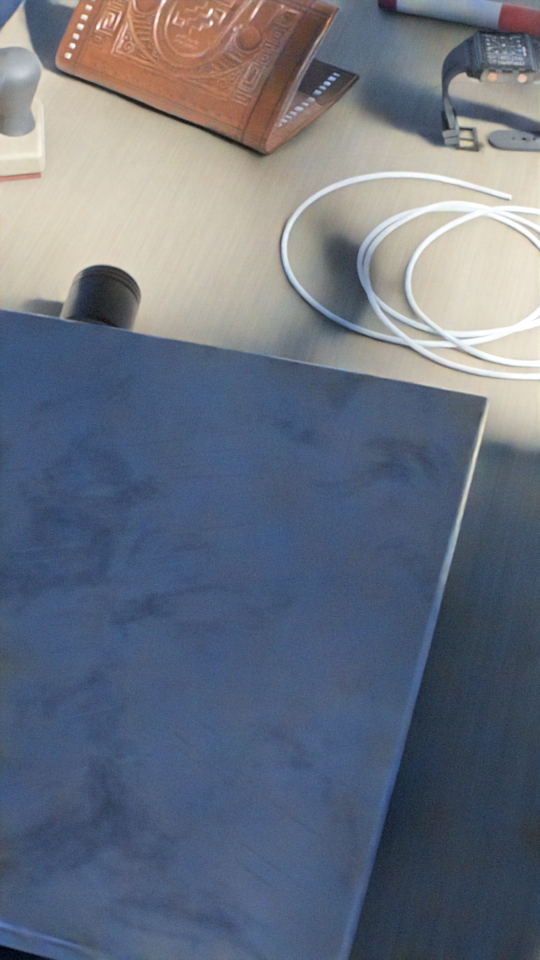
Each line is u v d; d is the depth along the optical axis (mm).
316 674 563
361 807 526
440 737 622
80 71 932
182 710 552
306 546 604
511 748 618
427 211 848
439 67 952
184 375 669
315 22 875
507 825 594
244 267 818
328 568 597
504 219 844
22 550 602
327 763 538
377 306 789
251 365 673
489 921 566
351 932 495
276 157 885
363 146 893
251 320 790
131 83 915
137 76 914
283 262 818
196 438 643
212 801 527
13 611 582
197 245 831
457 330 786
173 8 907
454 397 660
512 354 774
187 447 640
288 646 572
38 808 524
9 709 552
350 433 646
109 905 500
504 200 860
